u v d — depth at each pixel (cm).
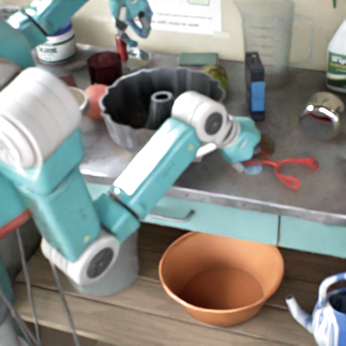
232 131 118.9
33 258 208.3
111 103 149.8
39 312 190.2
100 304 191.4
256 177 137.1
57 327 186.9
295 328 179.6
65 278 200.5
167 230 214.7
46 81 80.8
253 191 133.6
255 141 123.1
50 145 80.6
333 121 140.2
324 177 135.5
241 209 138.4
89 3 183.3
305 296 188.5
